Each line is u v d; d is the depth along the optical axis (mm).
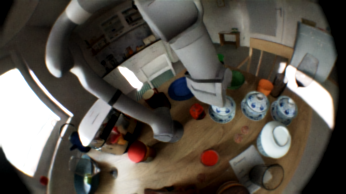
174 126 288
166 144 298
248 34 1345
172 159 241
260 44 338
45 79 381
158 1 67
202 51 102
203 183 137
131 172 232
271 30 755
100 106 338
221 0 1307
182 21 83
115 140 260
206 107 350
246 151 147
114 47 2092
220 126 260
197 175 157
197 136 274
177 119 371
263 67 952
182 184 157
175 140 288
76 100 785
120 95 179
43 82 346
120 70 1966
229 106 231
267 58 999
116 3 1443
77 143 321
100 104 356
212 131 262
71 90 764
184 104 419
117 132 278
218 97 140
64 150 290
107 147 226
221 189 84
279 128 84
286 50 172
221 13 1611
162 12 72
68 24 62
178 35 109
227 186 81
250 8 883
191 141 269
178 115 386
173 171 203
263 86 225
